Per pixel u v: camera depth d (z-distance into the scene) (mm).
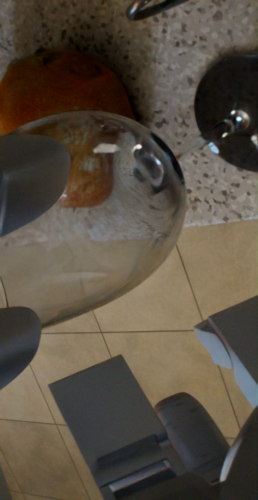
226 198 471
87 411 247
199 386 1859
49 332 2080
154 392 1955
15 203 189
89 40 475
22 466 2449
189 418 309
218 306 1721
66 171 206
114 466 239
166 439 241
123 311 1892
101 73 460
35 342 233
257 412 168
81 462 2260
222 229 1627
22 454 2418
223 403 1839
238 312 264
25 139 198
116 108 461
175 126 468
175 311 1798
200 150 466
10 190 186
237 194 465
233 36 421
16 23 501
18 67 465
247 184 458
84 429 243
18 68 465
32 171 191
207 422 309
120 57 468
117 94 464
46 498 2457
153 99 469
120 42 463
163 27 443
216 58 433
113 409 246
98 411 247
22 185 189
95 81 455
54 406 2212
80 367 2072
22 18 496
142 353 1918
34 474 2431
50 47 494
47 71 455
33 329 231
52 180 199
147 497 142
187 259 1713
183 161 476
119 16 456
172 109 464
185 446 304
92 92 451
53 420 2244
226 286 1685
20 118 454
